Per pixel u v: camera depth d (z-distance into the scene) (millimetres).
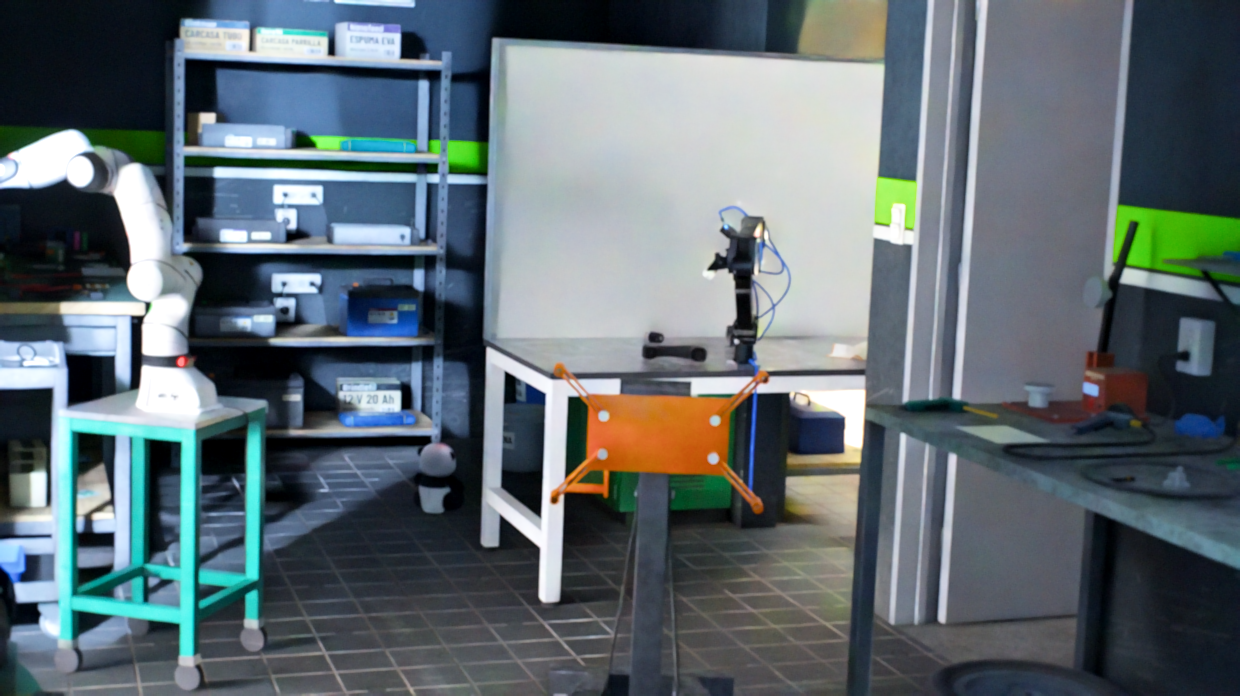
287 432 7254
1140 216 4144
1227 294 3845
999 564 5373
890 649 5085
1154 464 3456
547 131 5911
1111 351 4257
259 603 4814
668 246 6115
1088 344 5374
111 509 5538
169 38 7329
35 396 6435
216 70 7406
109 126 7302
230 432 7180
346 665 4742
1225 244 3851
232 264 7538
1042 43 5172
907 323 5241
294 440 7728
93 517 5471
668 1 7178
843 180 6306
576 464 6840
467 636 5042
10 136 7186
